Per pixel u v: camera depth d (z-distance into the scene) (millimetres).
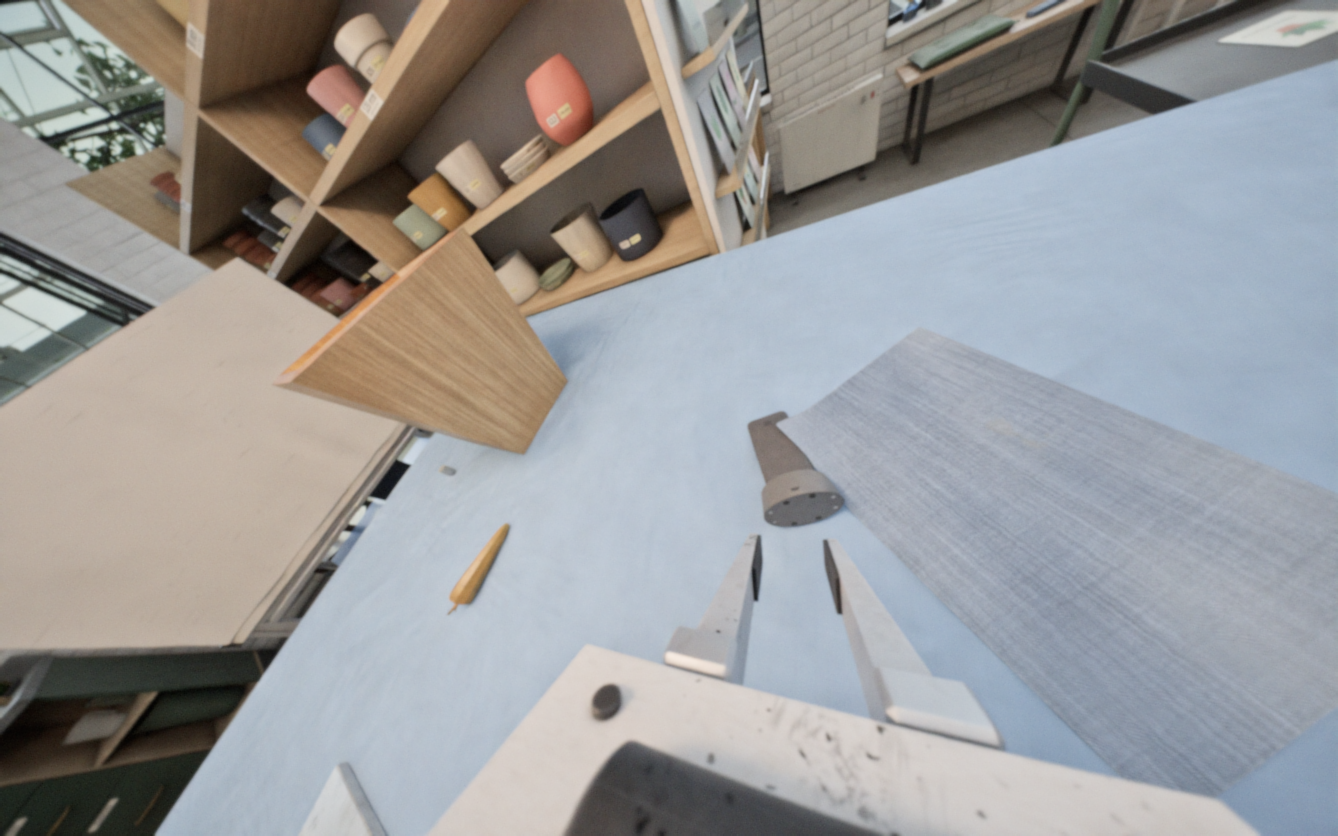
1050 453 230
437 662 380
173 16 631
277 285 972
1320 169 249
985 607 201
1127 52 663
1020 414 253
